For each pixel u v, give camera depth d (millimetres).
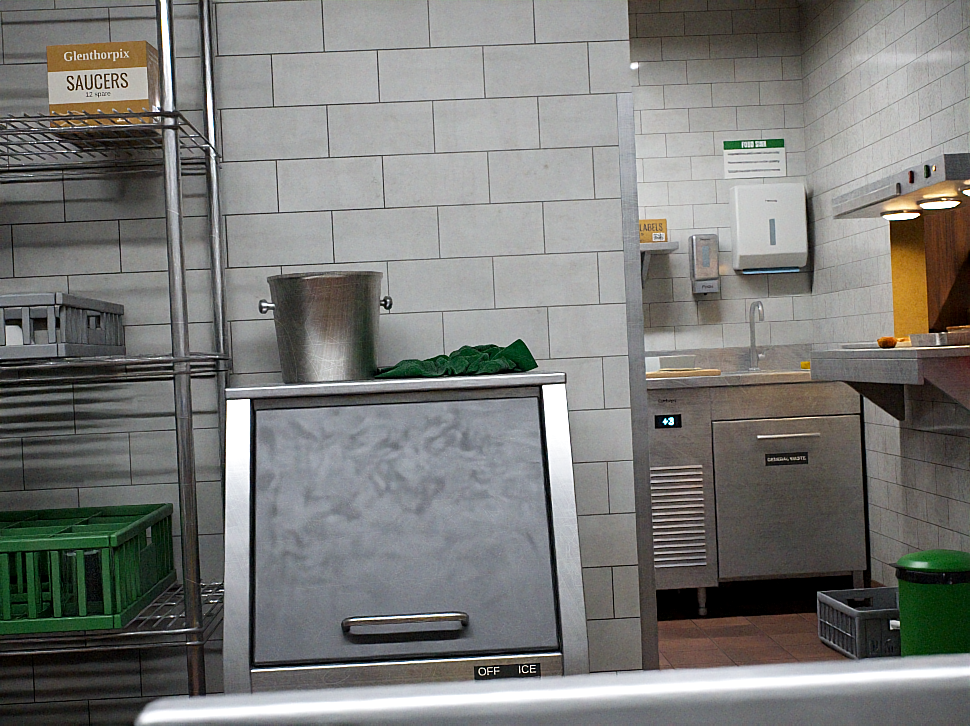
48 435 2739
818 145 5861
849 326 5551
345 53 2757
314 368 2477
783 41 6063
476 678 2190
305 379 2485
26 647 2740
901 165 4867
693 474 5388
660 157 6046
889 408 4908
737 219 5930
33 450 2739
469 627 2213
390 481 2311
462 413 2362
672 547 5387
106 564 2233
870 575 5431
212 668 2753
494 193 2769
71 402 2741
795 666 492
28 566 2228
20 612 2354
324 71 2756
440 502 2297
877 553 5332
